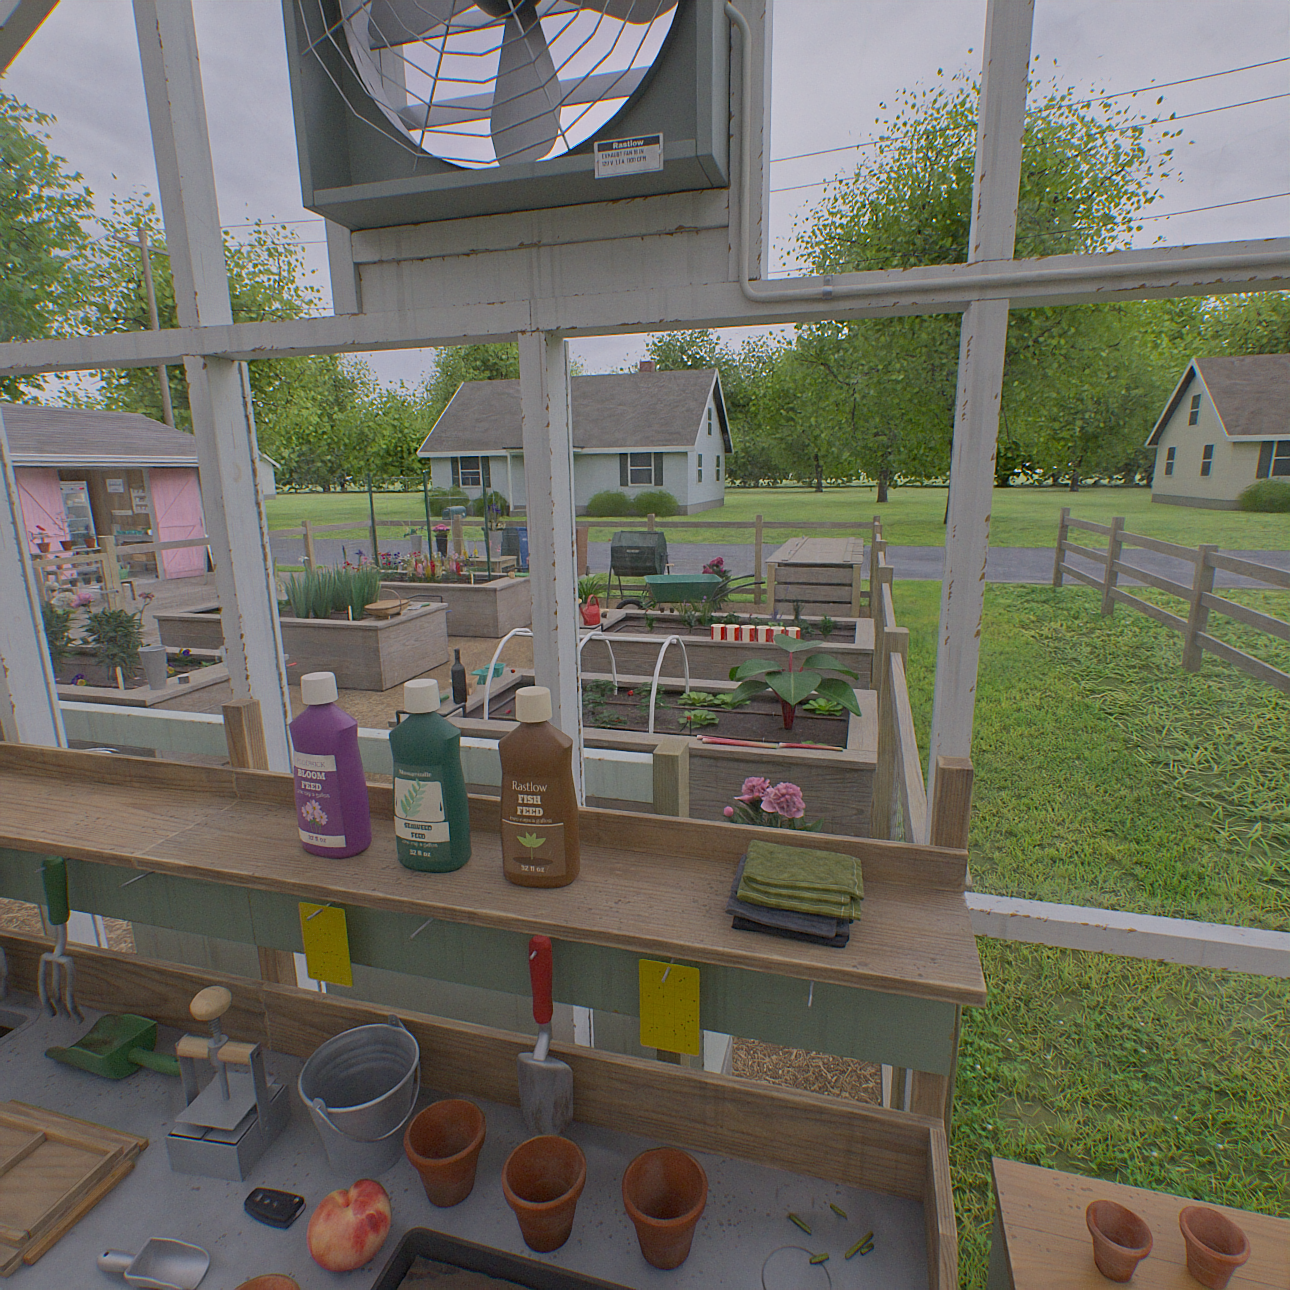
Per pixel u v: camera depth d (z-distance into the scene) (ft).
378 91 3.083
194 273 3.506
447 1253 2.913
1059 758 15.941
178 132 3.392
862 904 2.850
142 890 4.154
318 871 3.147
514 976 3.575
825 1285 2.919
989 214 2.590
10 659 4.446
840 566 27.187
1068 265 2.560
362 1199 3.017
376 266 3.275
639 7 2.830
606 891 2.964
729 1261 3.013
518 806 2.918
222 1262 3.039
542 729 2.896
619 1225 3.164
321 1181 3.381
